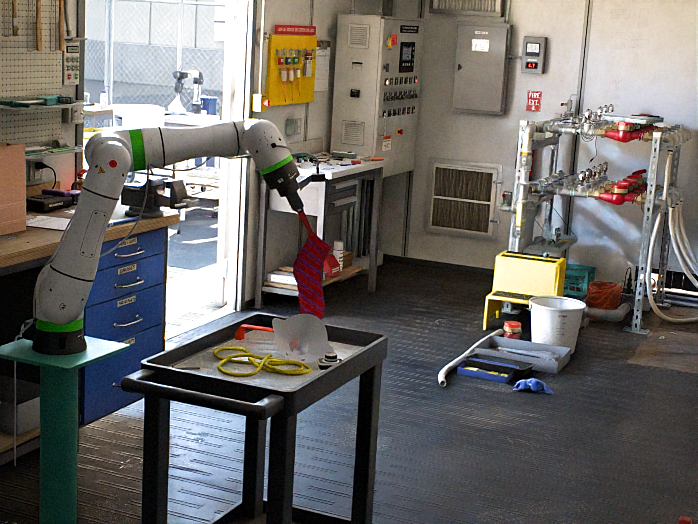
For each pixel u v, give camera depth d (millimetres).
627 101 7959
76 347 3411
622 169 8046
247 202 7000
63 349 3402
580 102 8086
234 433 5050
